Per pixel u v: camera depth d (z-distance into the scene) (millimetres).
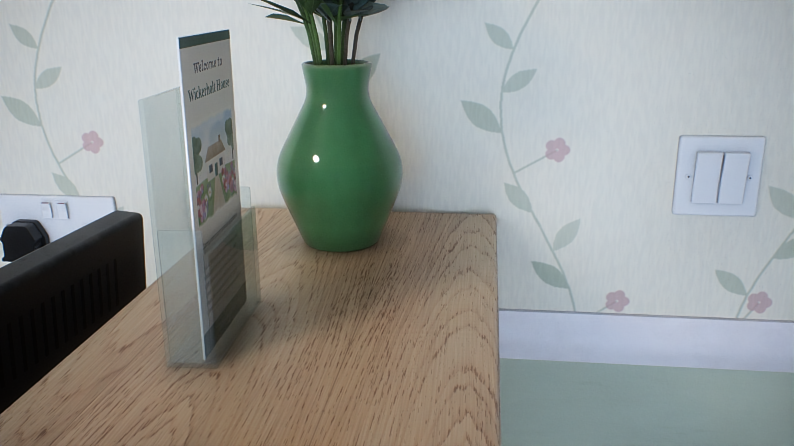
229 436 413
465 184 836
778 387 860
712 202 796
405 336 531
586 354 865
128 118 862
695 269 832
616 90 787
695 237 822
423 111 818
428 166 835
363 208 673
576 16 770
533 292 863
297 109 834
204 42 477
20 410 440
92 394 457
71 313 589
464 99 809
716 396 873
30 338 543
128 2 823
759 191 799
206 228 489
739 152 776
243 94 837
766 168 791
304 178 663
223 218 523
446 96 810
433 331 538
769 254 817
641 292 847
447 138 823
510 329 862
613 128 799
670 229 823
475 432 415
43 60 854
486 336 530
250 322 555
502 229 846
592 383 887
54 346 572
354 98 670
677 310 848
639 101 787
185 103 446
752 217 808
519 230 844
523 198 832
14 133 884
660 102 785
